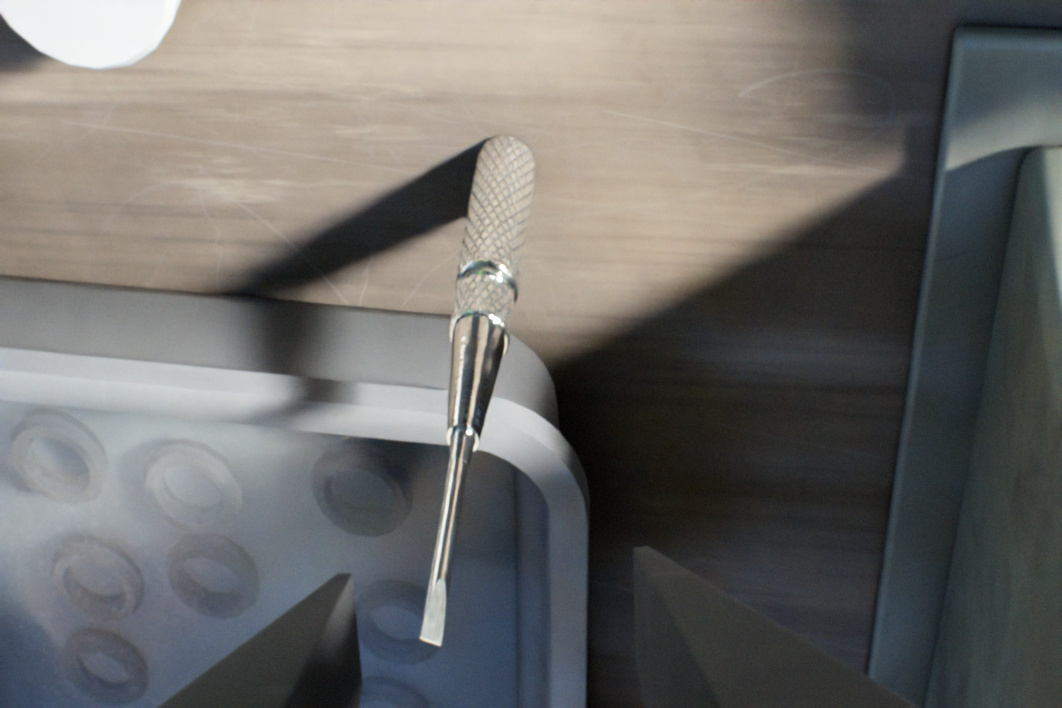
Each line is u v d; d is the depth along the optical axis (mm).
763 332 260
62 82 247
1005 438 228
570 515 246
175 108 247
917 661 299
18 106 251
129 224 264
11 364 244
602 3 226
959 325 248
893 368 261
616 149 241
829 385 265
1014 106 222
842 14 222
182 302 263
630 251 253
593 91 235
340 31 235
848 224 244
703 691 119
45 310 261
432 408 237
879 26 222
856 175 238
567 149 242
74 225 265
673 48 229
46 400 247
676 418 274
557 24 229
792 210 244
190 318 260
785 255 249
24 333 256
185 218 261
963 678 257
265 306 262
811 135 235
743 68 229
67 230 266
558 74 234
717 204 245
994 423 238
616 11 226
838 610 299
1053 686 192
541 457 239
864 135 234
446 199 251
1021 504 214
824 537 288
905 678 303
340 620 142
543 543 285
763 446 276
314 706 131
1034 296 211
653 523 291
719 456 278
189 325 258
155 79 245
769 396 268
